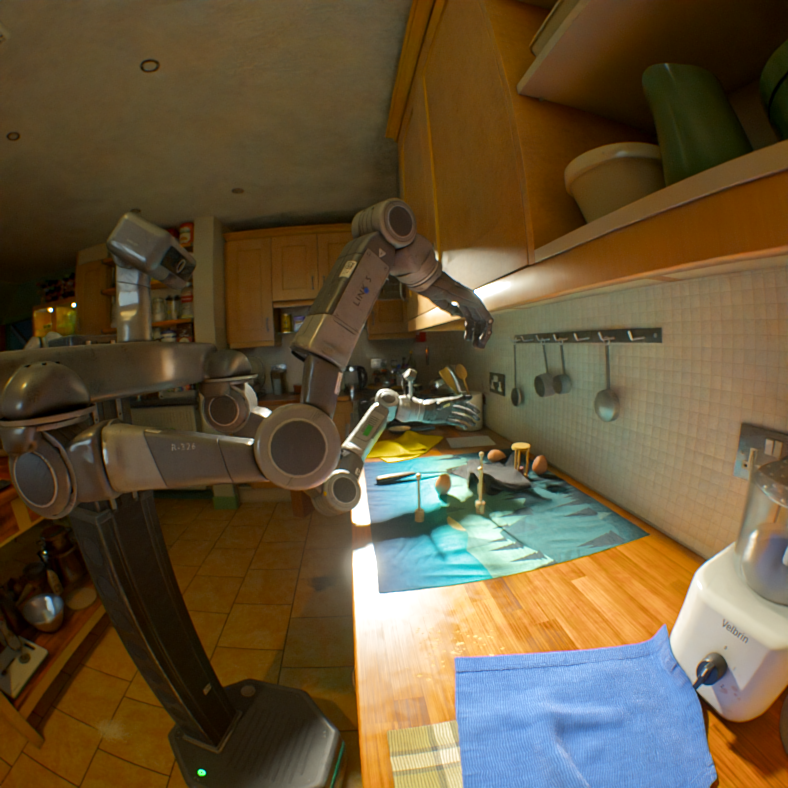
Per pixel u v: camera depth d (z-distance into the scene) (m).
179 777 0.479
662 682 0.221
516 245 0.483
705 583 0.230
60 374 0.274
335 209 2.651
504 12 0.385
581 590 0.437
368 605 0.463
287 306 2.833
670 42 0.196
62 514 0.257
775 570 0.182
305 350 0.368
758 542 0.239
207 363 0.638
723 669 0.151
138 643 0.484
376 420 0.873
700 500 0.449
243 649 1.212
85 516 0.448
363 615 0.441
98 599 1.109
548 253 0.401
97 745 0.445
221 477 0.321
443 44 0.645
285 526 2.418
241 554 2.013
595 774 0.139
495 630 0.389
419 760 0.205
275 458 0.330
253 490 2.814
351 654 1.233
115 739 0.522
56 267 2.611
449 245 0.845
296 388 3.041
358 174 2.065
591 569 0.482
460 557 0.575
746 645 0.141
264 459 0.329
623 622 0.346
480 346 0.579
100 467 0.274
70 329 2.807
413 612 0.443
